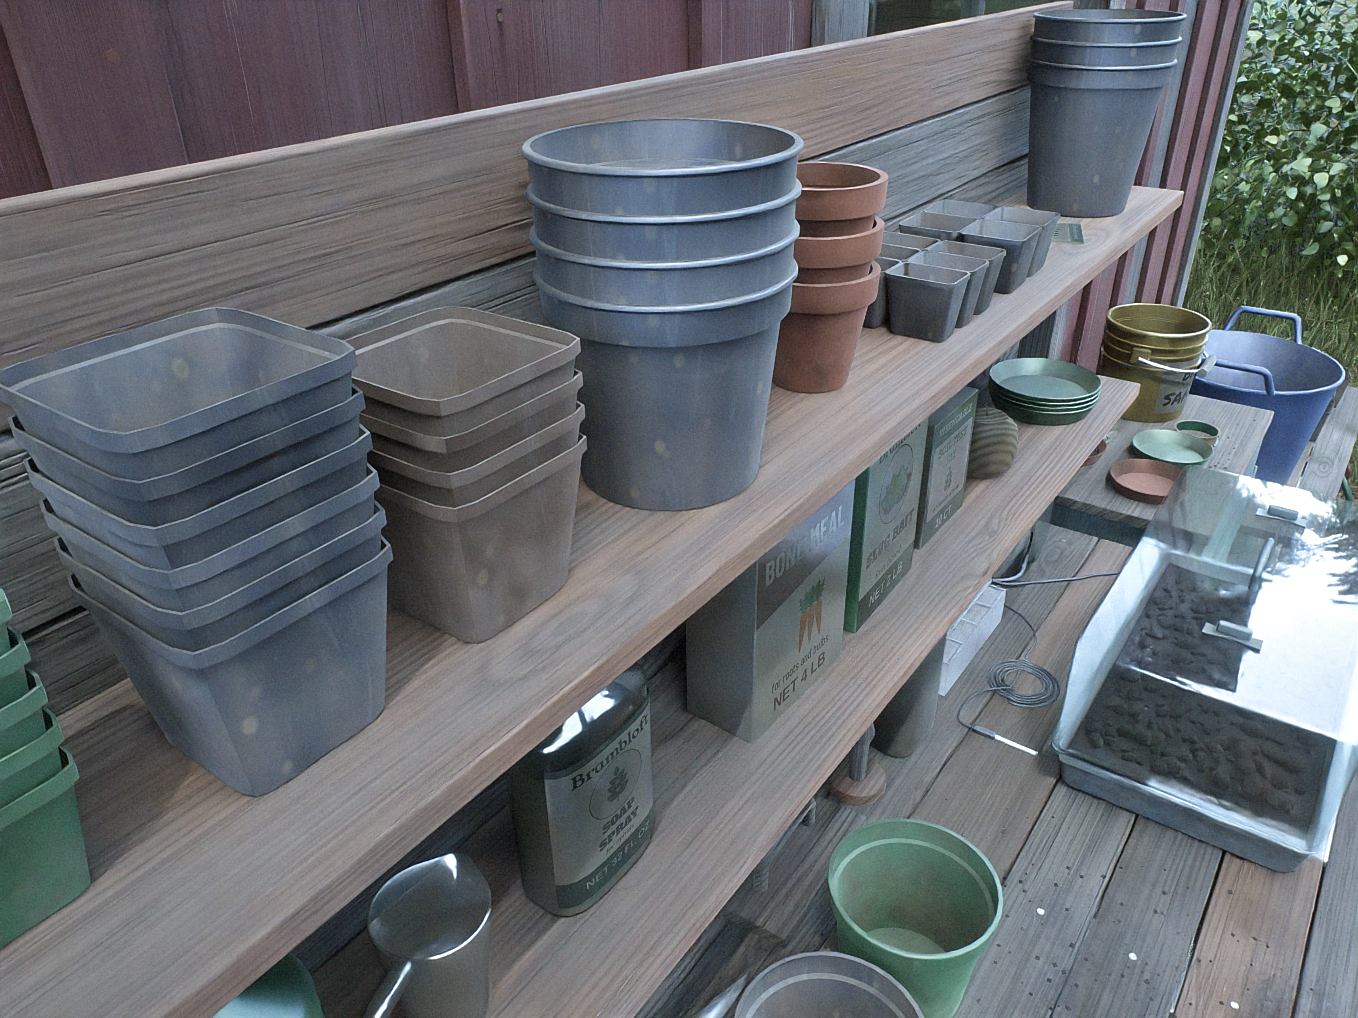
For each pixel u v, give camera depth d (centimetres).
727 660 83.4
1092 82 116.4
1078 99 118.4
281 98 57.5
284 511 38.7
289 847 41.0
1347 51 507.9
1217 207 577.0
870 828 101.5
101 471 34.6
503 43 67.2
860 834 101.2
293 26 56.9
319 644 42.2
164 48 51.7
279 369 43.0
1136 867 113.8
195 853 40.8
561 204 55.0
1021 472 127.6
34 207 41.5
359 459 41.1
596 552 60.0
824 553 86.0
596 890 70.9
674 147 65.9
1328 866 113.5
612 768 67.8
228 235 48.6
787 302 60.6
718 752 85.1
